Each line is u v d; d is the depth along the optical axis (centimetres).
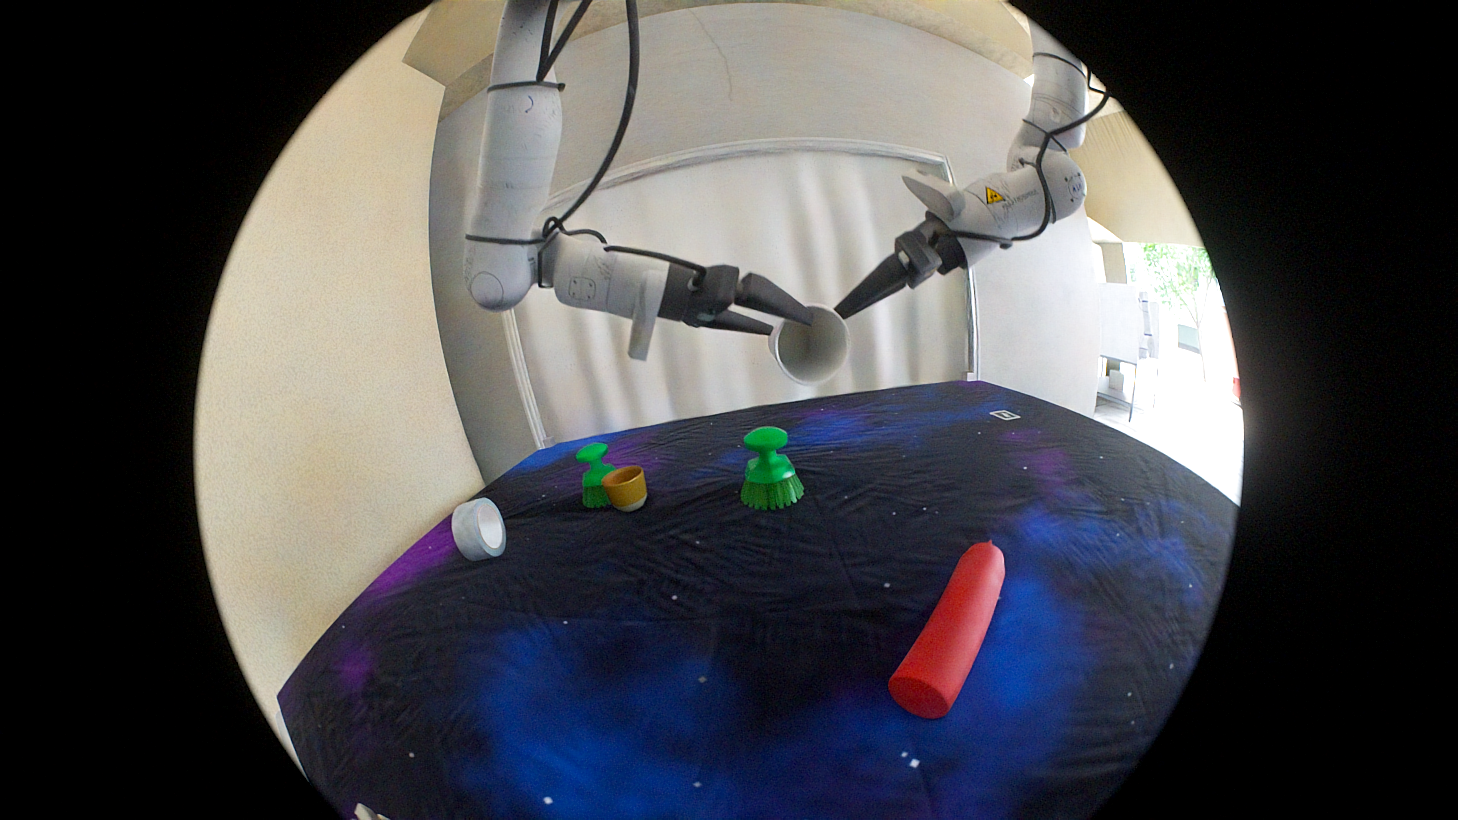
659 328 100.0
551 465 87.4
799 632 24.3
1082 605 12.5
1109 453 27.5
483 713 16.3
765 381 105.1
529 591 34.2
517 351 97.9
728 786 12.3
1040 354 96.6
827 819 8.6
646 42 53.0
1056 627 12.9
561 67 55.5
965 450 47.4
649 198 81.6
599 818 9.5
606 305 26.1
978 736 9.6
